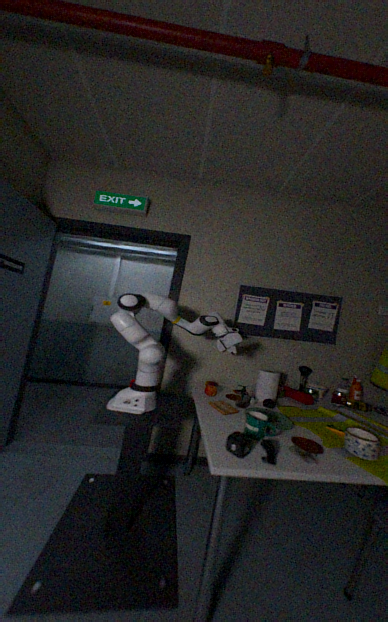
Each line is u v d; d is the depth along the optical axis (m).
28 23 0.688
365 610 0.634
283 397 1.142
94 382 2.463
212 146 1.070
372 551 0.821
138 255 2.557
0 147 0.943
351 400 1.098
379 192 1.261
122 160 1.227
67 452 1.218
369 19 0.603
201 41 0.616
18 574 0.631
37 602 0.568
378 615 0.625
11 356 1.083
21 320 1.102
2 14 0.673
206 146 1.074
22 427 1.432
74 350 2.461
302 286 1.330
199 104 0.878
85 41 0.717
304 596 0.652
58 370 2.439
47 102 0.938
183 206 1.295
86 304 2.491
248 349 1.289
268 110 0.873
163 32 0.606
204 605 0.531
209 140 1.038
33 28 0.698
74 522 0.801
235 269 1.303
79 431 1.459
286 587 0.671
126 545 0.738
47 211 1.235
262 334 1.280
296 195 1.351
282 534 0.852
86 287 2.498
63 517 0.816
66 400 1.972
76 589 0.604
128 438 0.793
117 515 0.780
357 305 1.351
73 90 0.876
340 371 1.326
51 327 2.452
